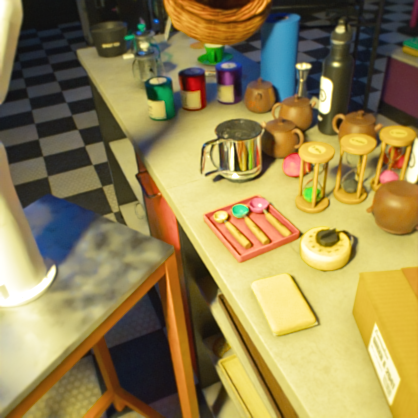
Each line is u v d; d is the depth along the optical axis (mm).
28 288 760
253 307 718
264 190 980
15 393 620
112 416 1549
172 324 960
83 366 1719
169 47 1869
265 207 891
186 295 1264
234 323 1062
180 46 1869
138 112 1360
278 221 857
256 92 1247
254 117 1277
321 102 1122
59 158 3065
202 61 1663
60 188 2756
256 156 967
